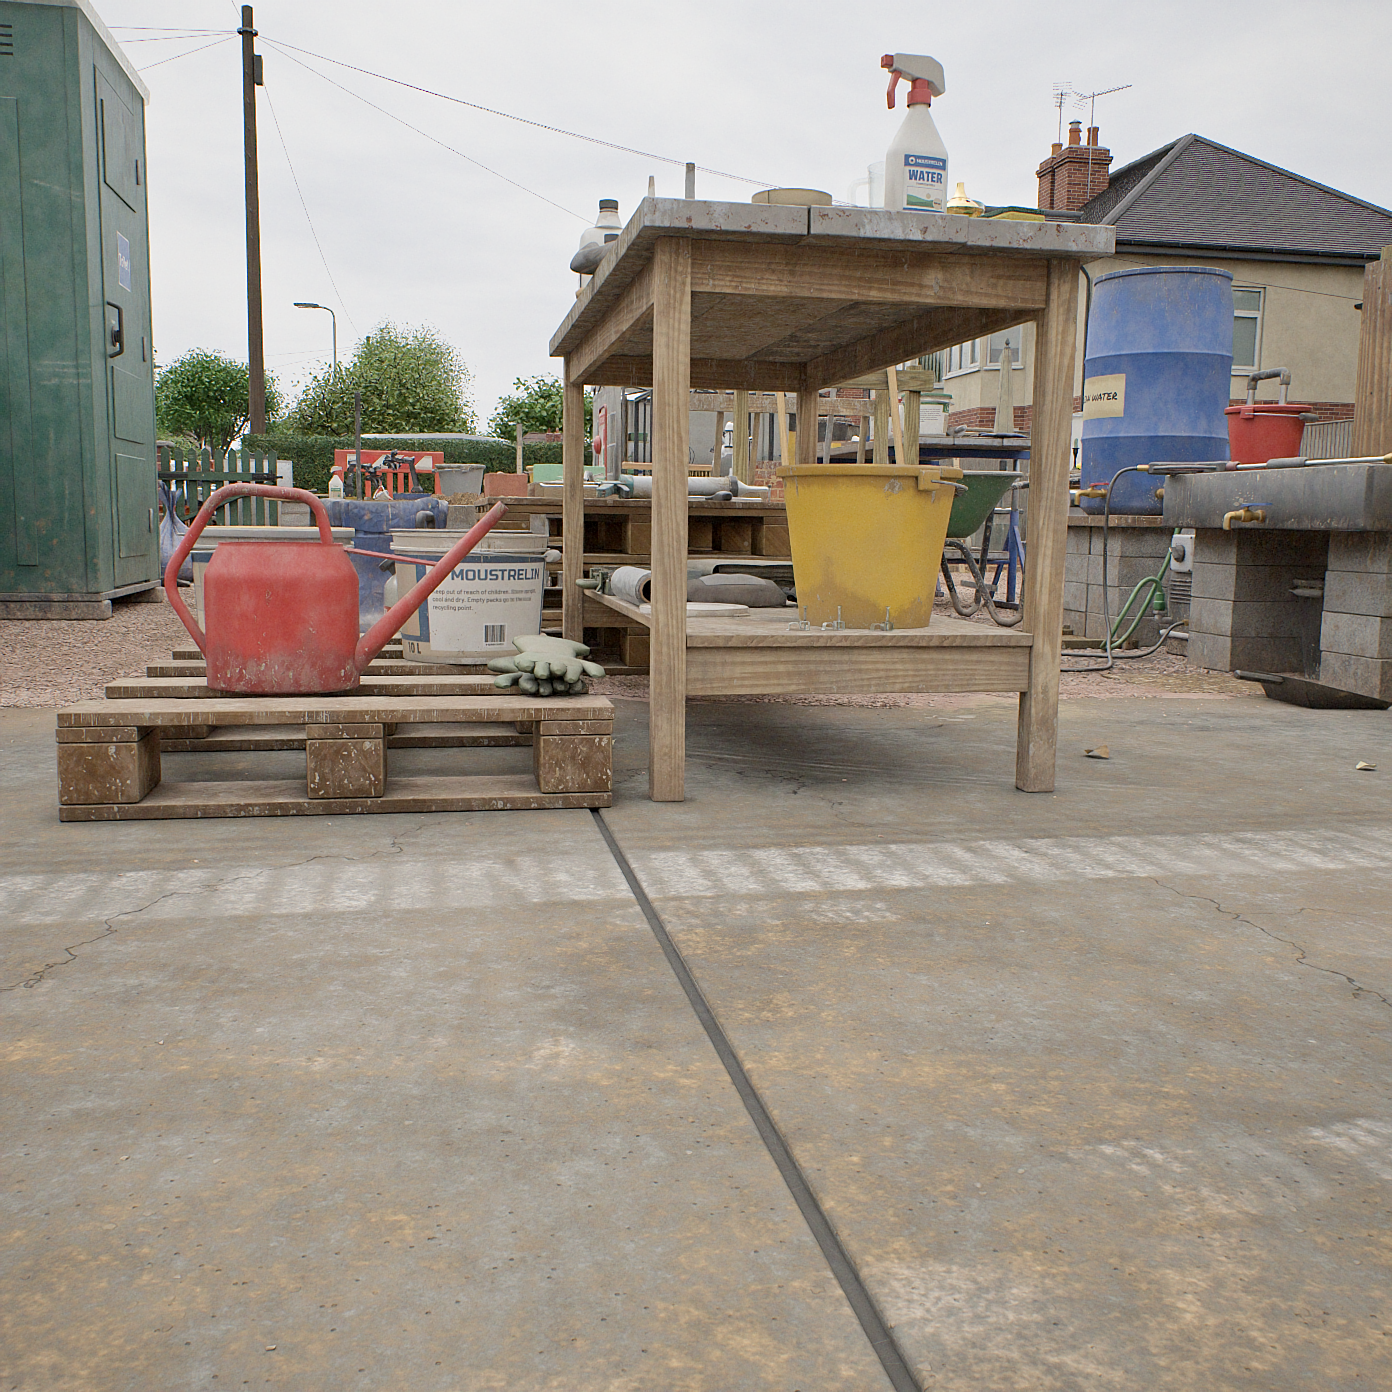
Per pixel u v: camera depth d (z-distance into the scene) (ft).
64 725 5.685
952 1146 2.875
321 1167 2.741
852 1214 2.586
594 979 3.883
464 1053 3.334
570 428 10.404
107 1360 2.108
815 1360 2.135
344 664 6.441
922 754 7.747
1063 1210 2.613
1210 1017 3.656
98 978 3.829
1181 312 14.509
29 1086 3.105
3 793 6.302
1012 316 6.890
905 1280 2.364
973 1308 2.282
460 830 5.700
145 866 5.045
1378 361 12.931
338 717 5.898
